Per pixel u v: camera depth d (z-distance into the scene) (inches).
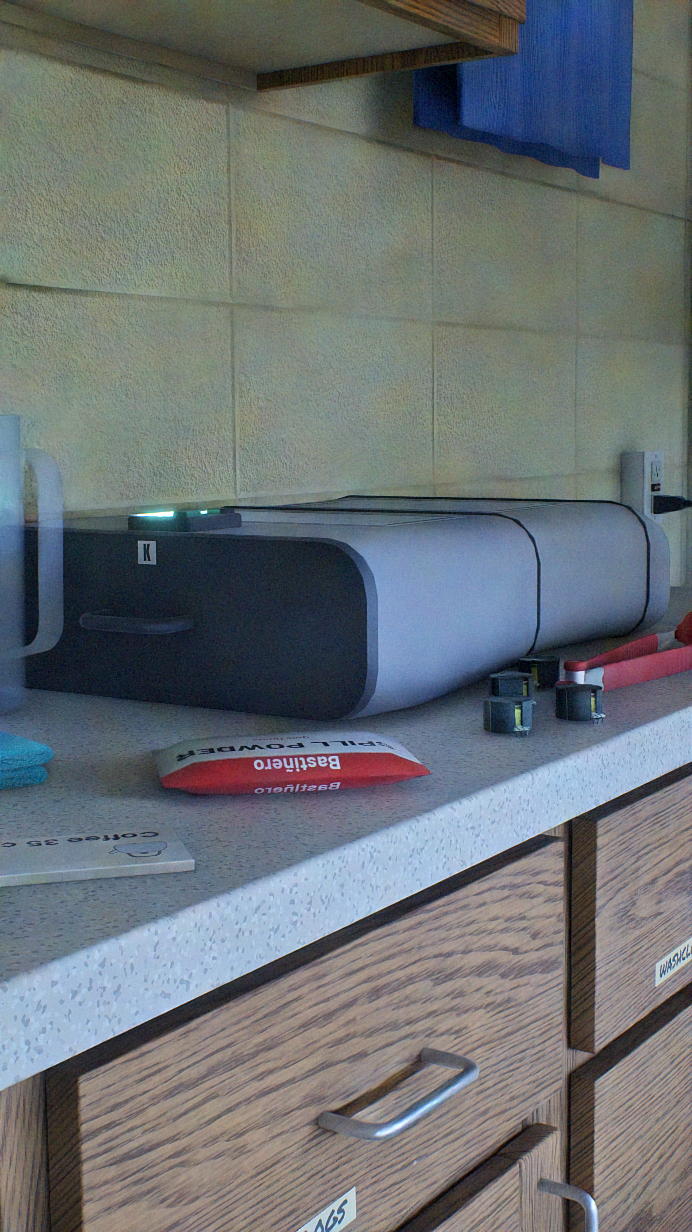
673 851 44.88
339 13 55.65
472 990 35.52
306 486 70.52
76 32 56.63
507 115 72.17
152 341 61.47
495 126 71.70
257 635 41.44
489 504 54.94
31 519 56.70
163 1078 26.69
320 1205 30.92
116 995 23.91
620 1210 43.30
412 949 33.23
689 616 53.47
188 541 42.33
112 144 58.96
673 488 105.01
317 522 46.17
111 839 28.80
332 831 30.01
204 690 42.60
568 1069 41.92
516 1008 37.37
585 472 93.86
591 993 41.16
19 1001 22.22
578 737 38.61
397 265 75.57
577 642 53.90
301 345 69.56
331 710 40.43
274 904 27.14
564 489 91.70
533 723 40.44
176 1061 26.95
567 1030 41.72
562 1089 41.69
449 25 55.15
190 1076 27.30
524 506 53.48
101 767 35.78
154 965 24.60
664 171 100.65
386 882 30.11
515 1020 37.37
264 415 67.66
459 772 34.91
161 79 60.97
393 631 40.28
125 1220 26.10
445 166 78.63
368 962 31.83
